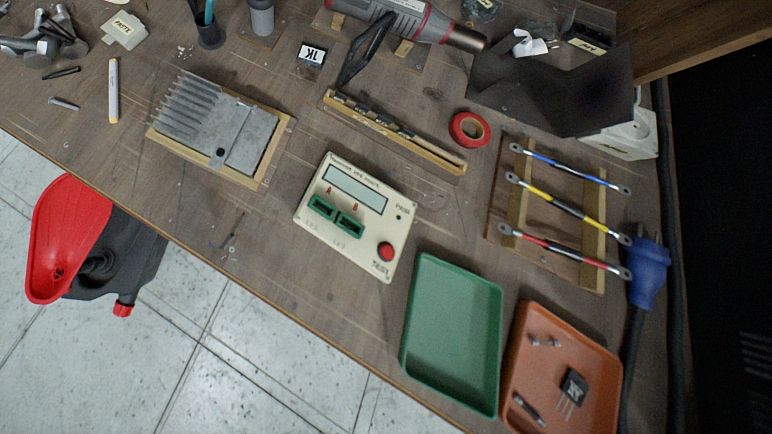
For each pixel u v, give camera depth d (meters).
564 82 0.556
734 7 0.428
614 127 0.473
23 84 0.558
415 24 0.513
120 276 0.922
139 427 0.891
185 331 0.991
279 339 0.982
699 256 0.416
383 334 0.394
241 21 0.623
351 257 0.402
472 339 0.389
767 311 0.343
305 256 0.434
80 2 0.647
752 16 0.403
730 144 0.436
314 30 0.606
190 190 0.474
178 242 0.442
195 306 1.022
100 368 0.950
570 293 0.414
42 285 0.747
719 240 0.404
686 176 0.469
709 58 0.444
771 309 0.341
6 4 0.638
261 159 0.484
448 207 0.463
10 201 1.171
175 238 0.445
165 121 0.478
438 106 0.538
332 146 0.506
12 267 1.073
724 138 0.446
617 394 0.351
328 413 0.904
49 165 1.233
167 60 0.581
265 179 0.469
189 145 0.455
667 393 0.368
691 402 0.365
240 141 0.464
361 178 0.448
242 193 0.472
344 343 0.390
